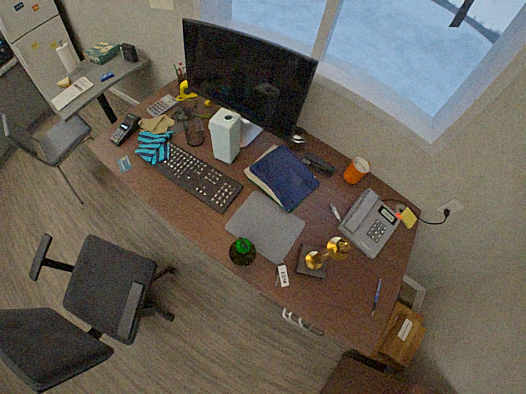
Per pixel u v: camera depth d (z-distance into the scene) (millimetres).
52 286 1070
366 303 657
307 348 1189
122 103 1885
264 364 1120
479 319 731
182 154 798
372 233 731
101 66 1066
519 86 280
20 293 961
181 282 1276
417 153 691
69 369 357
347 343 593
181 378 1009
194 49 641
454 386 595
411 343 987
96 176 1498
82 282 771
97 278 798
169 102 917
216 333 1171
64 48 832
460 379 594
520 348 400
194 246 1389
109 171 1534
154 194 731
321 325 613
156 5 740
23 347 294
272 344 1182
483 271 824
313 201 800
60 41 787
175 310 1194
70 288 750
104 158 767
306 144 885
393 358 944
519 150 385
